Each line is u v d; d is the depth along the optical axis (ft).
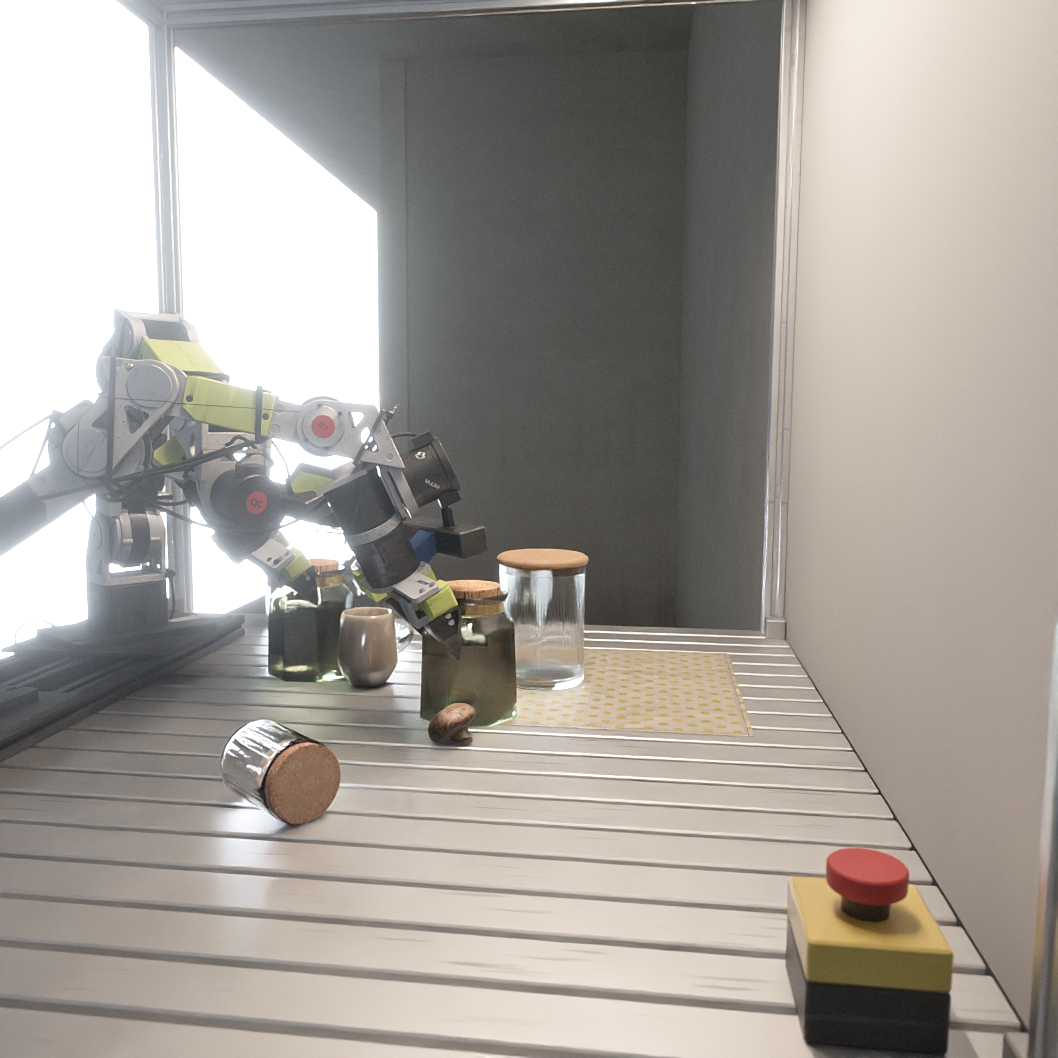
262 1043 1.521
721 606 8.943
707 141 11.724
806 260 4.033
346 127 21.181
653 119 16.876
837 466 3.266
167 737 2.988
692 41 15.305
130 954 1.794
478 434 17.856
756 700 3.422
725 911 1.940
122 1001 1.629
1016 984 1.614
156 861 2.150
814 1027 1.521
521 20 15.496
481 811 2.432
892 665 2.477
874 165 2.801
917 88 2.350
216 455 2.728
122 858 2.162
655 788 2.592
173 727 3.085
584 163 17.093
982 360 1.845
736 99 8.413
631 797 2.529
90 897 1.988
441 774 2.686
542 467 17.789
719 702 3.385
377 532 2.890
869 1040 1.512
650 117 16.878
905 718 2.342
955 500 1.991
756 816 2.411
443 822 2.364
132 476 2.678
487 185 17.329
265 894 2.000
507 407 17.738
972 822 1.848
